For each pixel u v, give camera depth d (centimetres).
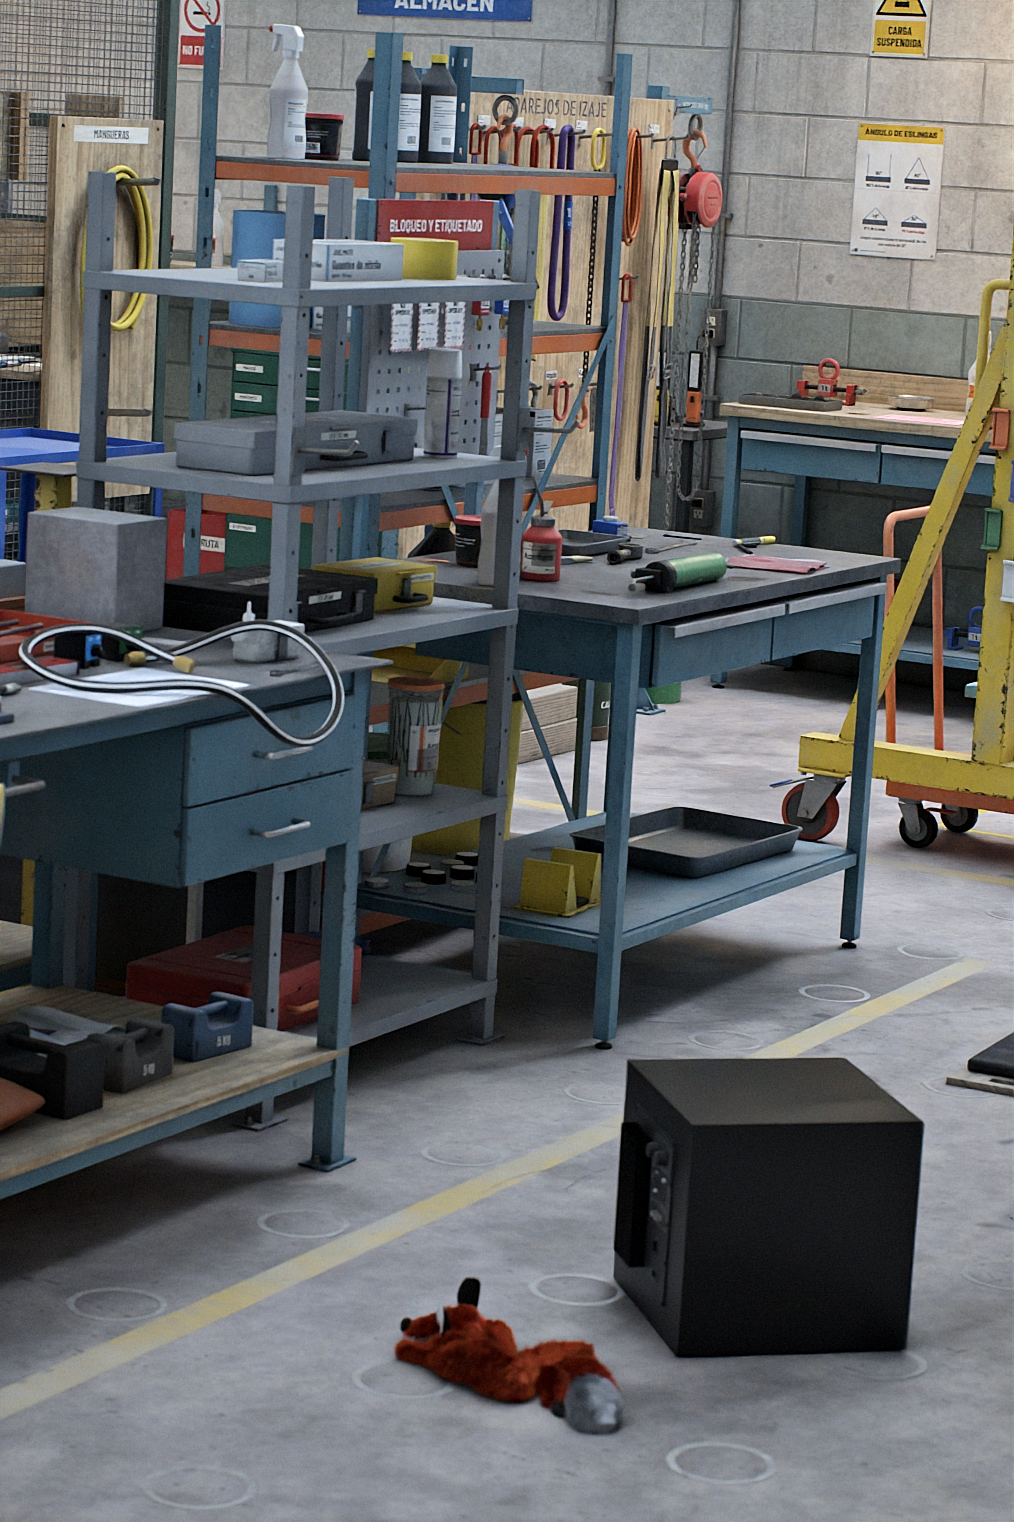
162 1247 551.6
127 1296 528.1
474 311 715.5
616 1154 614.7
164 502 1295.6
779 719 1075.6
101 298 614.3
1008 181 1119.0
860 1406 499.8
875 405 1140.6
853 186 1145.8
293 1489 458.5
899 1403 501.9
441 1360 501.8
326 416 646.8
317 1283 538.9
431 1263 551.2
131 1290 530.8
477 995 678.7
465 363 721.2
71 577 598.7
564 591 683.8
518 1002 715.9
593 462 802.1
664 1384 504.2
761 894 735.1
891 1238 519.3
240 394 1218.7
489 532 683.2
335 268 625.0
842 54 1142.2
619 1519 454.7
